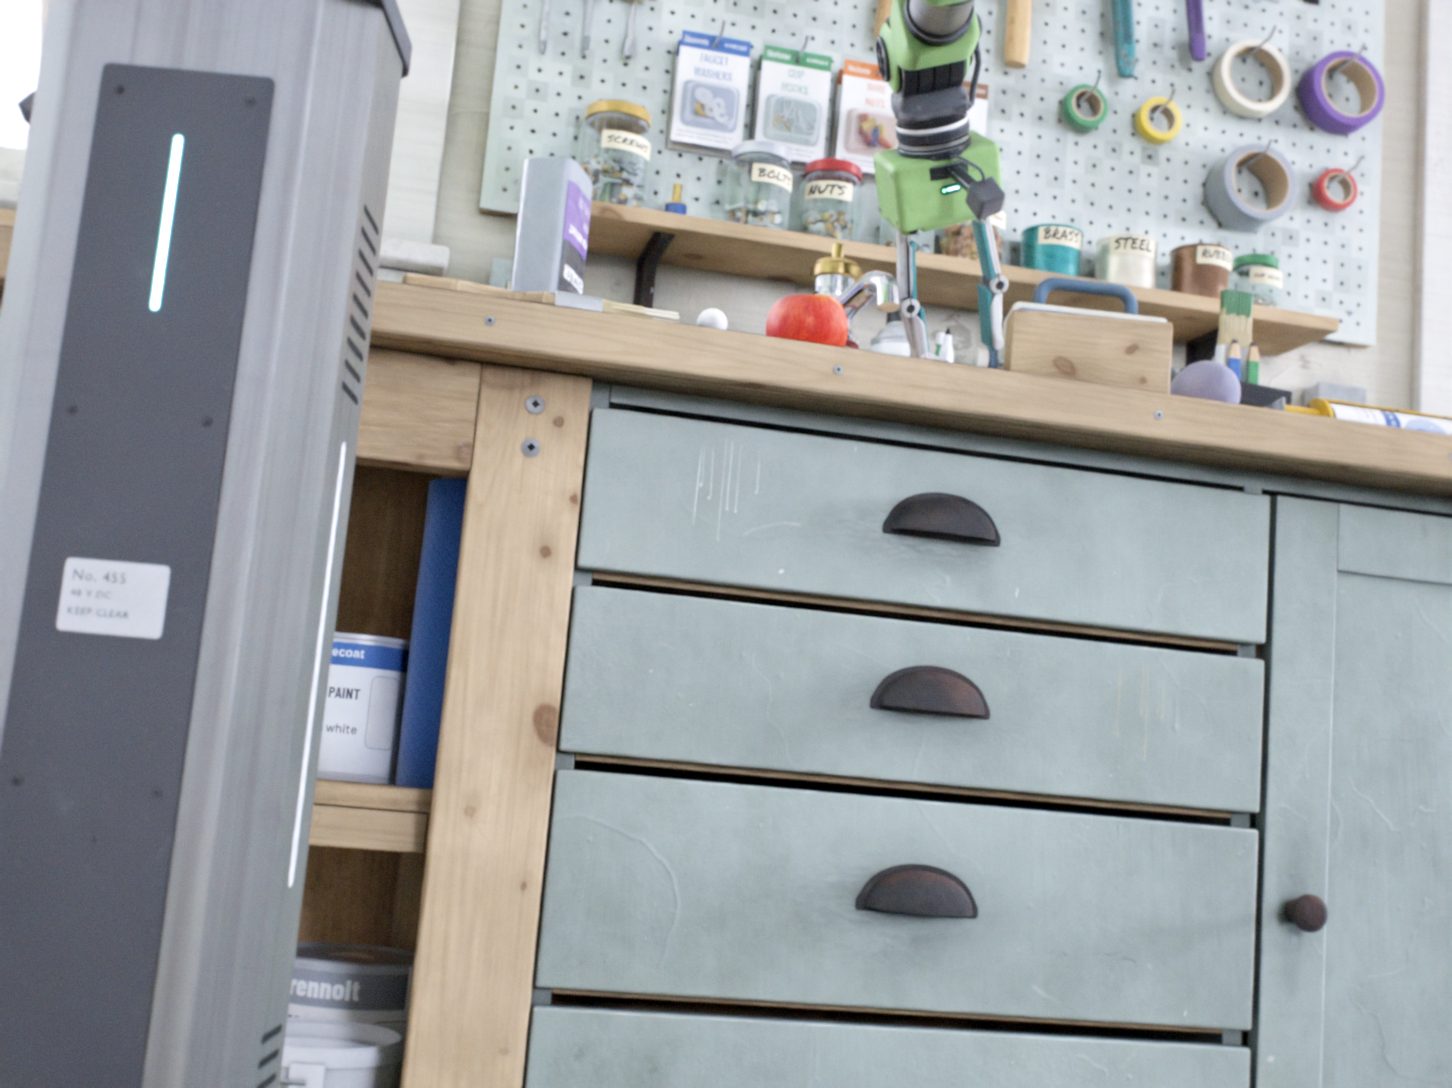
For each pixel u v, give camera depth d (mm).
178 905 713
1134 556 1414
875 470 1373
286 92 768
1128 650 1401
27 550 734
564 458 1318
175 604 729
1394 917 1429
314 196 768
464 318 1264
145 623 728
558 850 1277
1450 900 1443
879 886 1318
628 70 1983
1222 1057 1372
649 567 1321
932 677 1344
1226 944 1386
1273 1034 1385
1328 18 2205
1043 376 1364
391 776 1420
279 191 761
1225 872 1394
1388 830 1439
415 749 1365
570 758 1308
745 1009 1798
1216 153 2142
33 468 739
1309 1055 1389
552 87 1960
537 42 1963
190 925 711
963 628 1372
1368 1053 1408
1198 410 1389
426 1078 1235
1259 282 2054
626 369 1300
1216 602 1425
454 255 1932
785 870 1314
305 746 774
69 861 712
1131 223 2102
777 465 1355
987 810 1356
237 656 729
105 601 729
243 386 747
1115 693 1394
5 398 752
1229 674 1419
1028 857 1359
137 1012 703
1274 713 1423
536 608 1298
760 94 1981
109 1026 702
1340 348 2171
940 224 1441
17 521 736
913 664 1359
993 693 1370
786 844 1316
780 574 1344
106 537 733
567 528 1311
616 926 1279
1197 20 2118
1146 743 1394
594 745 1294
